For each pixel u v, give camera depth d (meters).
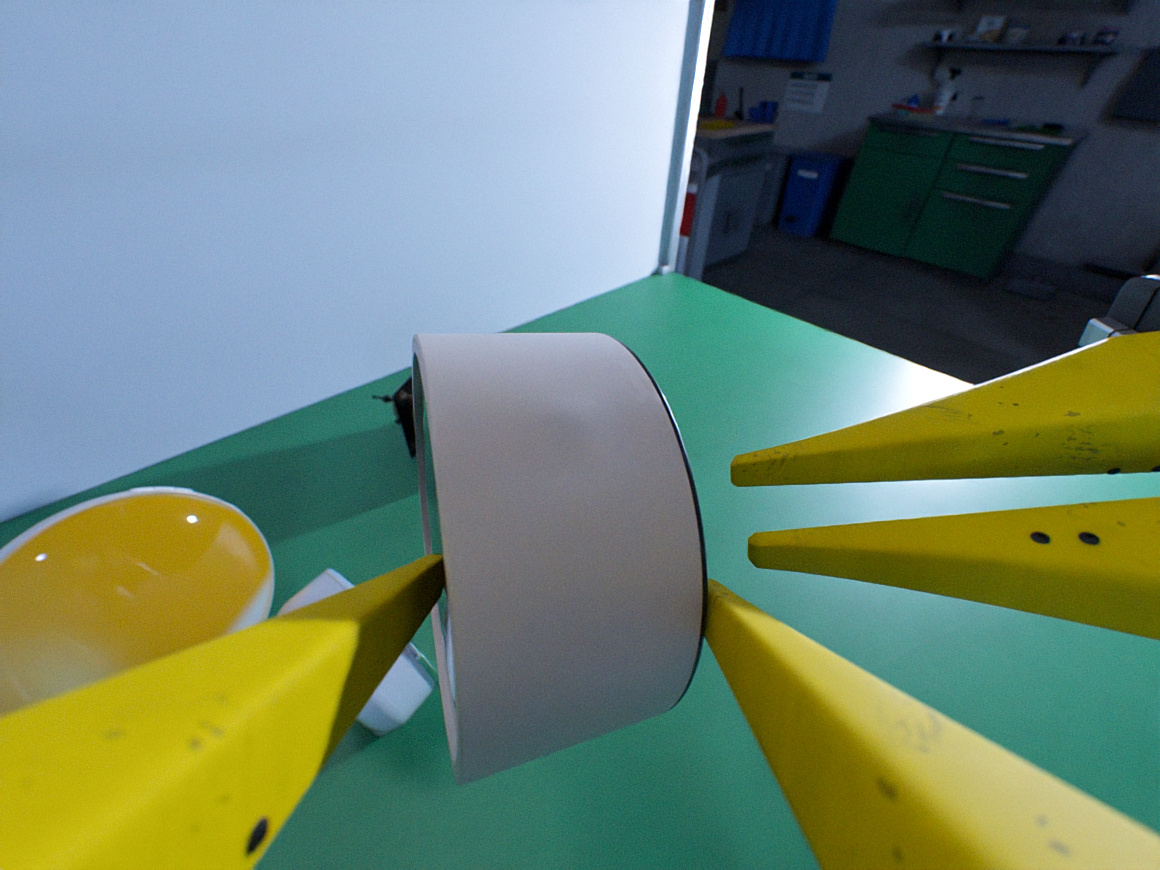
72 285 0.456
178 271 0.505
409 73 0.563
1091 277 3.121
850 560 0.105
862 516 0.544
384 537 0.504
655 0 0.744
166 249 0.490
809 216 3.859
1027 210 2.884
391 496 0.548
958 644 0.430
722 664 0.086
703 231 2.675
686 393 0.724
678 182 0.971
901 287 3.216
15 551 0.277
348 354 0.680
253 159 0.503
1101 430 0.115
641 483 0.091
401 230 0.646
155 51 0.421
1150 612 0.088
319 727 0.055
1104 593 0.089
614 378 0.103
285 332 0.608
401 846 0.313
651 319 0.912
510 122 0.678
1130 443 0.117
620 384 0.102
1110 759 0.363
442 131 0.620
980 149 2.897
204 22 0.432
